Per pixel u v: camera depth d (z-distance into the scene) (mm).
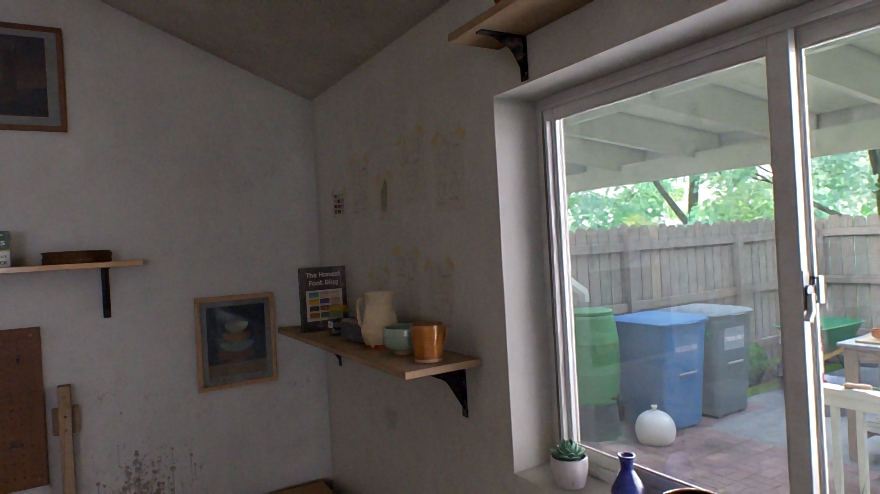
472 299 1544
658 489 1221
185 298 2269
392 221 1924
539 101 1469
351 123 2174
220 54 2320
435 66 1645
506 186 1437
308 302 2183
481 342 1518
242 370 2358
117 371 2147
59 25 2086
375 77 1980
